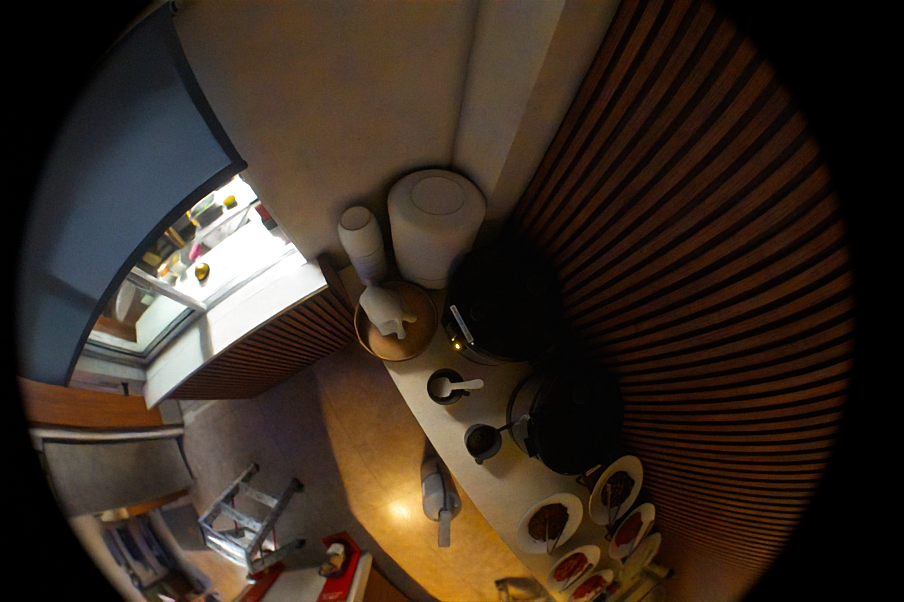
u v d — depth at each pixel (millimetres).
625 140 309
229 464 1322
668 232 333
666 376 465
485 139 509
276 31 135
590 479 668
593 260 598
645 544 496
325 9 138
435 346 885
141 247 229
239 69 161
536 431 554
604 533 666
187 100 119
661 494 527
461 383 767
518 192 686
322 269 767
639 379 573
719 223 209
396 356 856
